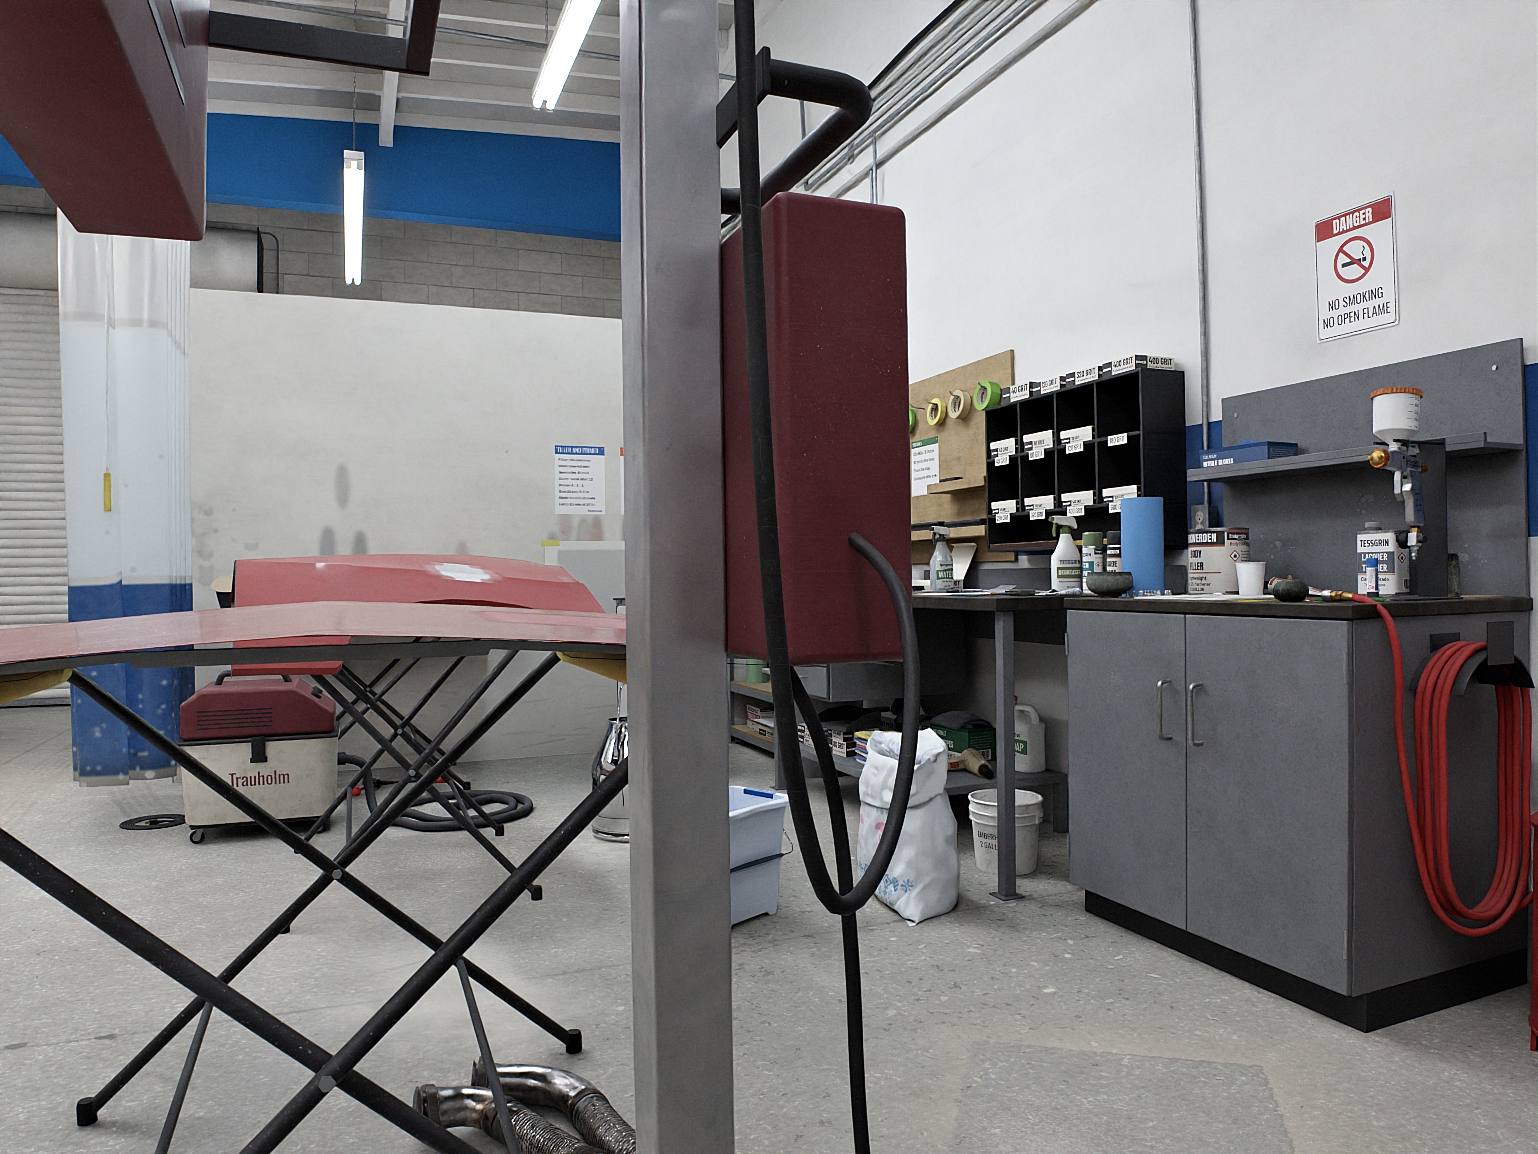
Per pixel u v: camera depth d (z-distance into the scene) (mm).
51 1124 1766
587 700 5694
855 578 652
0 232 7532
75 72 636
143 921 2878
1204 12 3162
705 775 719
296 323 5141
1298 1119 1750
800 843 450
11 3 553
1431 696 2059
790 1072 1982
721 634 724
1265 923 2242
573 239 9696
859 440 653
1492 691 2225
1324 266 2788
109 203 864
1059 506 3618
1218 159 3132
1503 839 2155
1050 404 3859
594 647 1323
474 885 3234
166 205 875
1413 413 2210
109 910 1055
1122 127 3526
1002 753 3034
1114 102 3560
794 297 637
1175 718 2495
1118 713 2685
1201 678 2416
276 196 7643
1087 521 3732
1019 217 4091
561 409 5649
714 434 723
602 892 3153
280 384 5112
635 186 716
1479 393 2367
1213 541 2860
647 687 705
